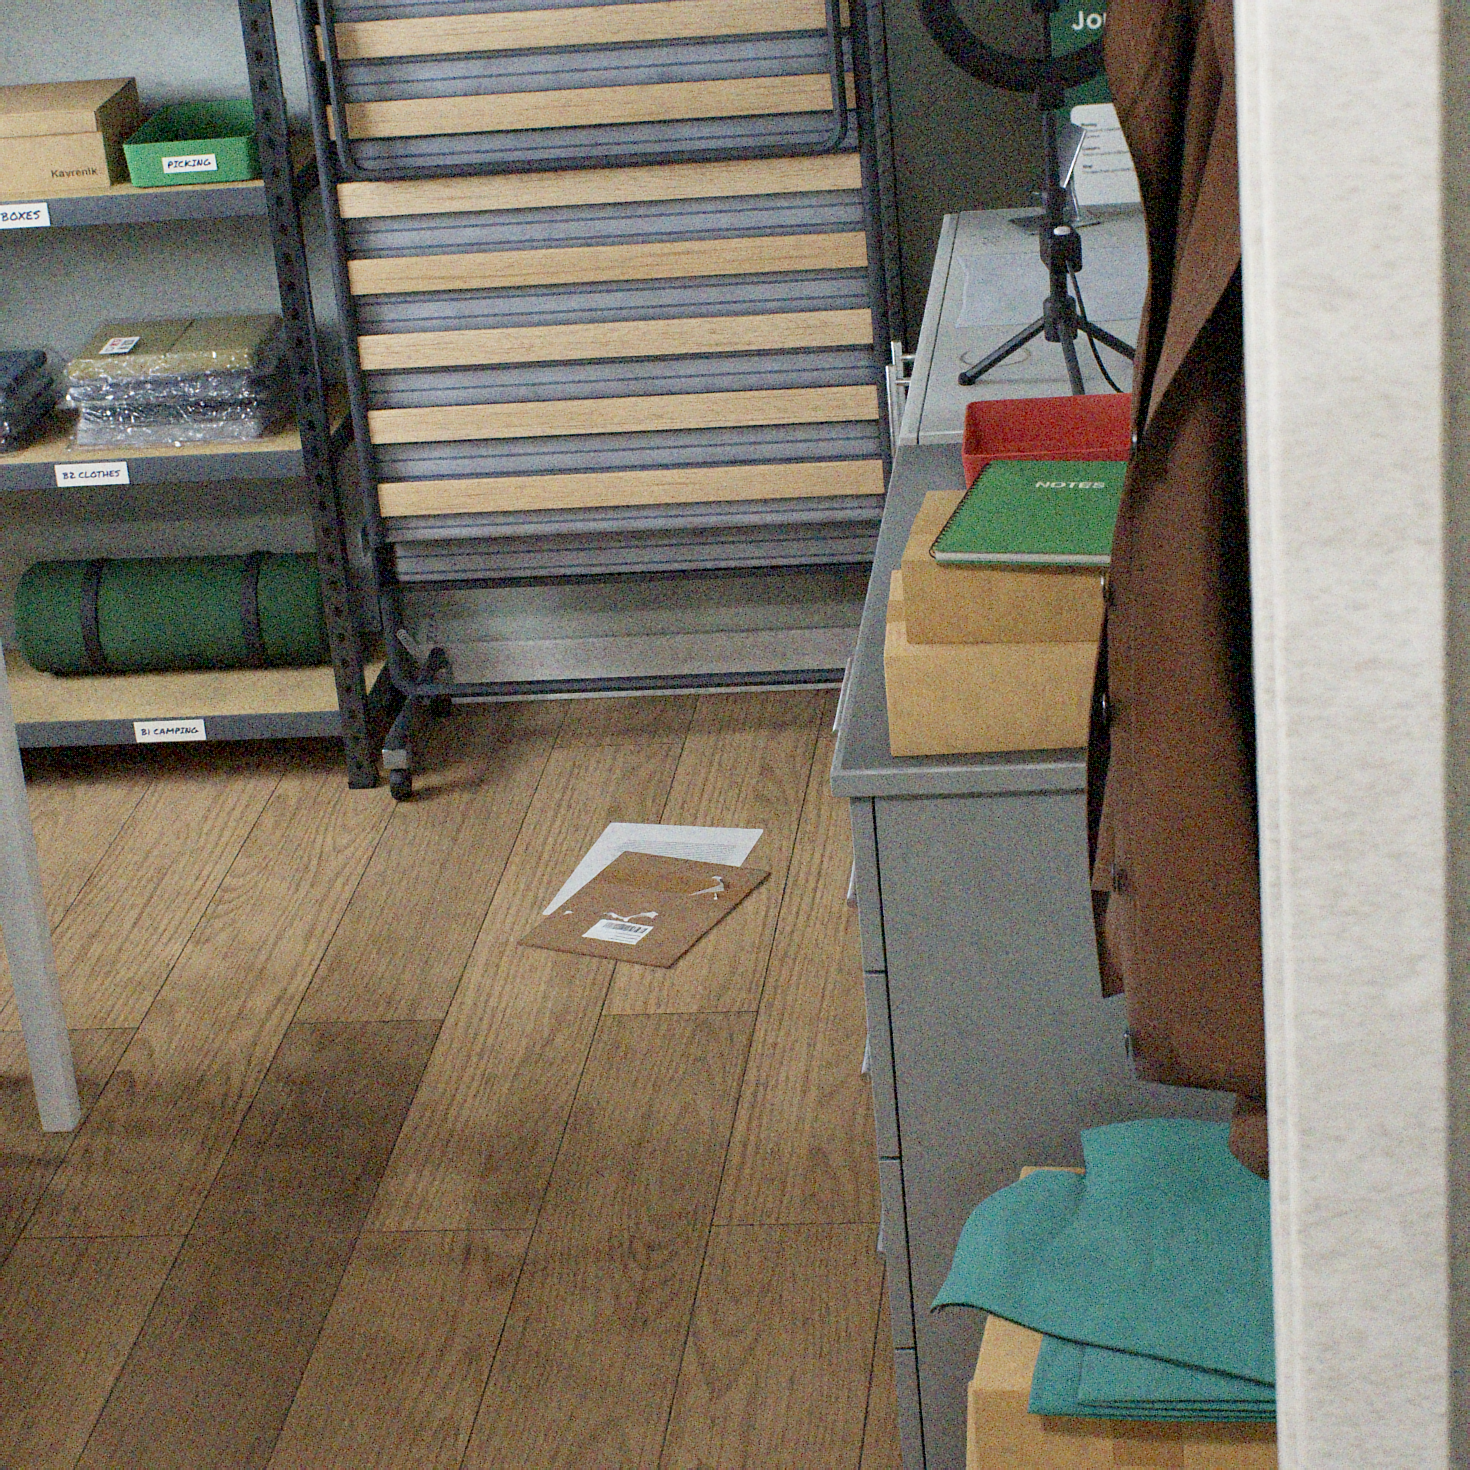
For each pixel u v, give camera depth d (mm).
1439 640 1343
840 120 4176
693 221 4285
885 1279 3389
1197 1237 2505
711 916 4189
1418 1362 1474
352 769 4657
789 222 4273
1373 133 1267
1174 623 1903
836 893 4228
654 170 4247
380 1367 3319
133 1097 3885
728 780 4585
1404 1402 1483
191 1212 3631
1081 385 3354
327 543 4529
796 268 4278
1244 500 1907
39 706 4733
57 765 4841
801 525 4525
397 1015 4020
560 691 4683
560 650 4877
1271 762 1386
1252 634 1883
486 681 4908
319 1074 3899
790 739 4699
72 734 4684
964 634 2576
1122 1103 2683
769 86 4190
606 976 4069
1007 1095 2691
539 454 4430
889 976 2661
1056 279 3390
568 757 4707
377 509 4463
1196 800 1922
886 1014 2676
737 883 4271
